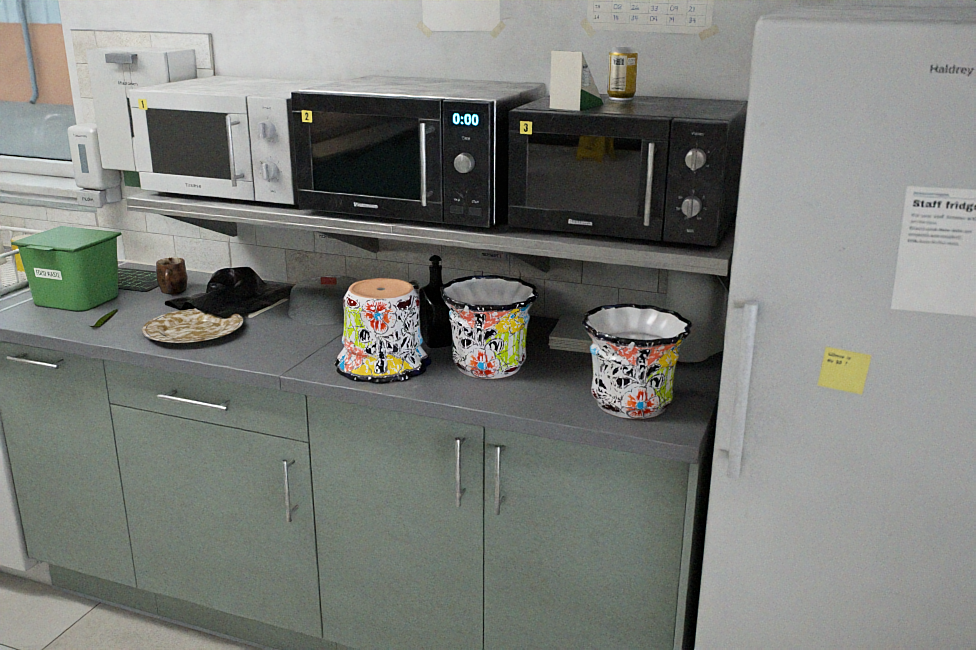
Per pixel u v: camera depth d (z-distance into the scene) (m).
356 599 2.362
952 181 1.492
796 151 1.563
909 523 1.699
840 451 1.702
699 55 2.198
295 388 2.162
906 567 1.728
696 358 2.246
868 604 1.779
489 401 2.043
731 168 2.008
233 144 2.286
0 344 2.532
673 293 2.215
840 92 1.509
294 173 2.265
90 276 2.565
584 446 1.982
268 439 2.296
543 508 2.071
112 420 2.477
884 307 1.593
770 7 2.110
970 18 1.470
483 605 2.226
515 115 2.004
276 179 2.274
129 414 2.441
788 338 1.669
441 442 2.112
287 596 2.448
